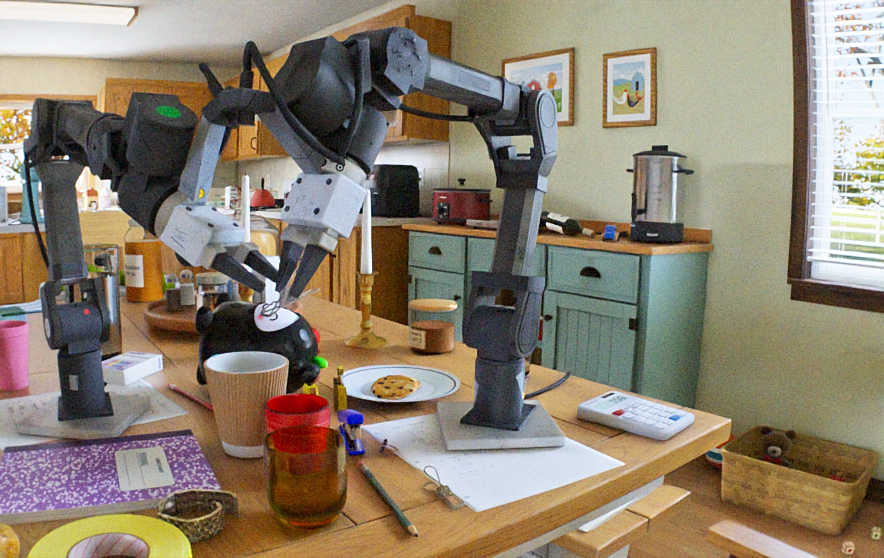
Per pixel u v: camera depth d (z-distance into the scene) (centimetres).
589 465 73.5
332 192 54.2
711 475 236.5
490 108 75.8
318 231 55.1
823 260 218.7
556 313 265.7
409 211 383.2
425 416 90.0
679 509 125.0
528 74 330.3
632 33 278.5
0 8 341.4
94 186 575.3
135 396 86.2
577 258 254.8
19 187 532.8
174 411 85.7
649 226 246.4
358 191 56.3
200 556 50.0
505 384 81.8
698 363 262.3
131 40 501.2
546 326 270.1
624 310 238.1
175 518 51.9
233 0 411.7
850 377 210.9
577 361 258.7
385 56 56.7
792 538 182.5
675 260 240.9
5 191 303.6
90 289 78.9
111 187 58.2
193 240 53.3
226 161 665.7
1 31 415.9
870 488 202.7
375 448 77.7
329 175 55.2
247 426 70.9
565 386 105.7
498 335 80.9
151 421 81.0
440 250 323.2
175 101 55.8
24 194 296.3
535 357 338.7
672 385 250.4
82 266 77.6
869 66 199.1
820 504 184.0
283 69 53.5
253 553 51.8
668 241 245.5
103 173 57.1
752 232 241.4
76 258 77.2
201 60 610.6
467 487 67.6
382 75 56.9
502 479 69.8
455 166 383.7
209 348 87.9
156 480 61.4
